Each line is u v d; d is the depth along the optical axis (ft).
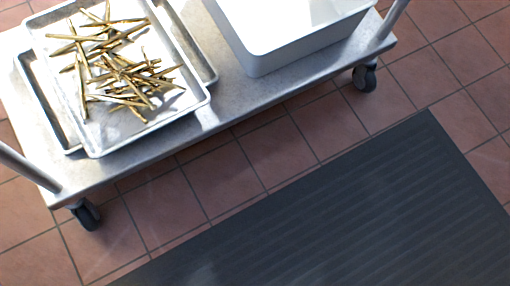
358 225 3.268
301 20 3.060
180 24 2.948
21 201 3.194
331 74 2.980
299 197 3.311
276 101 2.903
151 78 2.566
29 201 3.198
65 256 3.087
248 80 2.895
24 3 3.743
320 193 3.331
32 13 3.716
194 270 3.091
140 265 3.098
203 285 3.062
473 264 3.222
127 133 2.623
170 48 2.816
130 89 2.618
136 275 3.064
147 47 2.823
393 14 2.796
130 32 2.788
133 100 2.584
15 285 3.005
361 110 3.604
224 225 3.217
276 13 3.066
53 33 2.815
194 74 2.702
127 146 2.695
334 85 3.665
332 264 3.163
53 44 2.789
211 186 3.317
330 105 3.601
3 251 3.073
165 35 2.820
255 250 3.159
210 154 3.400
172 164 3.355
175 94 2.726
